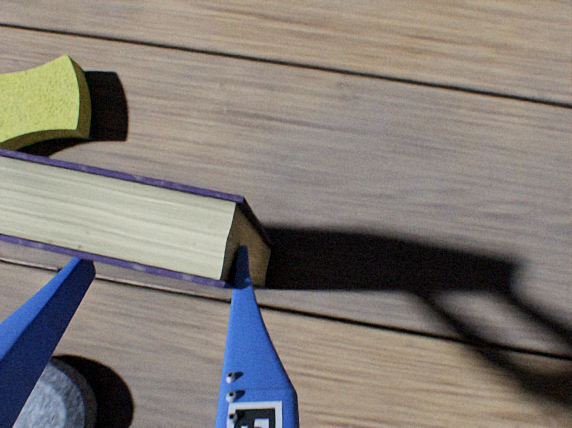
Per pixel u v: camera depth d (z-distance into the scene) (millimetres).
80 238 152
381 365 323
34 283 339
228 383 113
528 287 332
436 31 374
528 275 333
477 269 335
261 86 367
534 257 336
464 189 347
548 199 344
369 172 351
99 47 376
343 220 344
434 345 325
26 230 153
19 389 126
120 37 379
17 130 334
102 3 385
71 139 358
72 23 381
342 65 369
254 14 380
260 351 123
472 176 349
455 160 352
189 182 352
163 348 328
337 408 318
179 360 326
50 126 334
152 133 360
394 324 329
